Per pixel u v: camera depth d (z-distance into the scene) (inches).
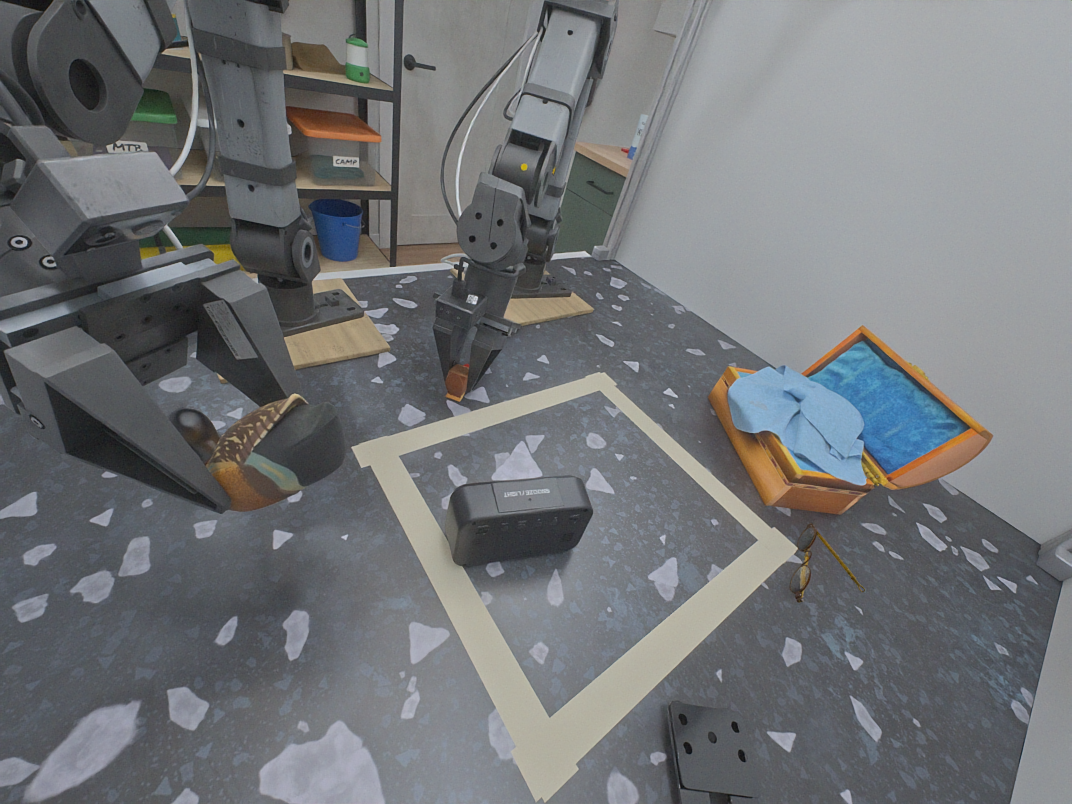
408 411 21.34
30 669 11.47
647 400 26.37
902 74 23.99
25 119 6.53
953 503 25.31
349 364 22.96
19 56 8.37
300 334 23.38
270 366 9.95
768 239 31.32
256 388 10.57
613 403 25.41
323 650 13.14
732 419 25.20
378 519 16.71
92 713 11.10
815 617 17.68
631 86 86.71
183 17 66.14
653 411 25.67
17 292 7.85
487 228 16.74
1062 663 17.60
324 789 10.96
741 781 12.28
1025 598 20.98
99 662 11.85
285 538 15.41
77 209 6.31
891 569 20.50
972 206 23.11
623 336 31.67
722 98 31.49
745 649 16.03
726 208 33.13
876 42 24.49
